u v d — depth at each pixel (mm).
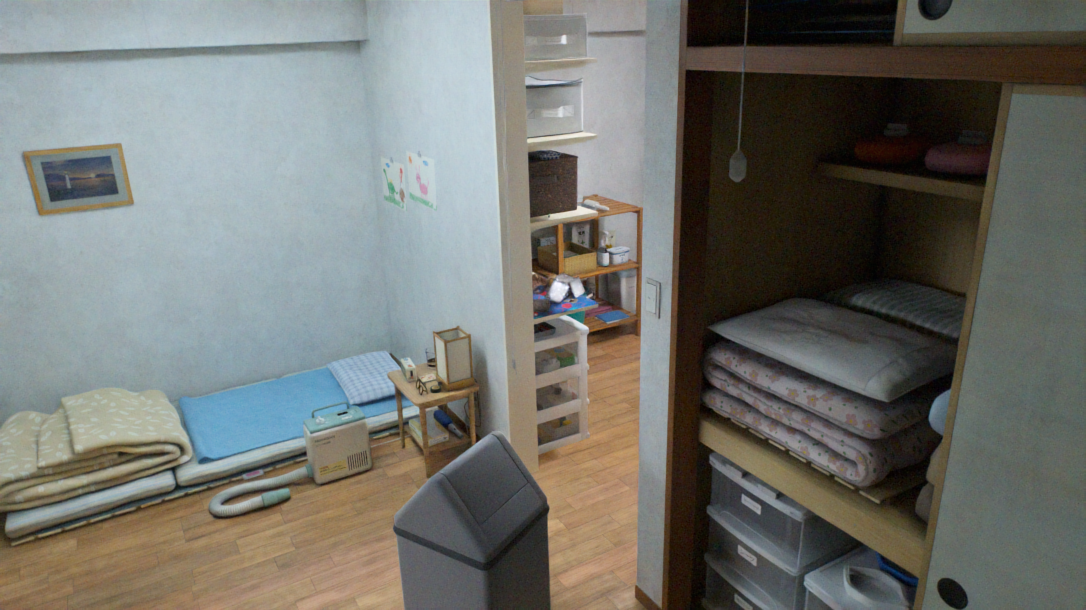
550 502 3518
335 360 4896
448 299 4001
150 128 4001
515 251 3351
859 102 2623
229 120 4184
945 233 2652
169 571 3146
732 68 1956
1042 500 1507
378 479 3747
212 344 4473
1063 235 1379
